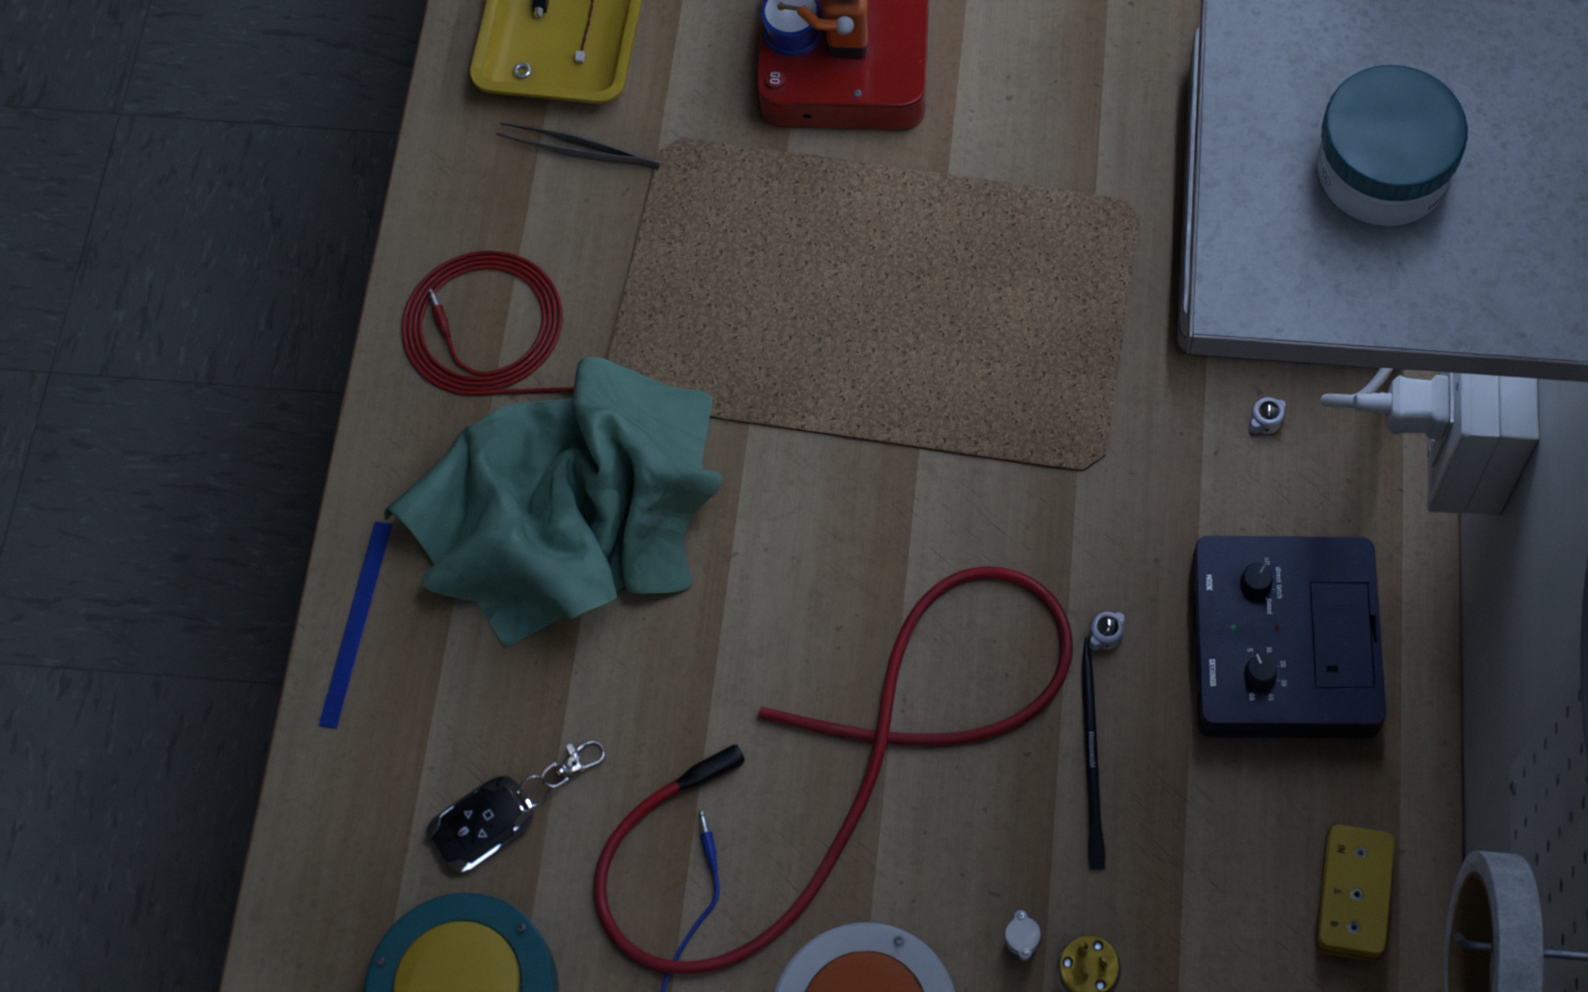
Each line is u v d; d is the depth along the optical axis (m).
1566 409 1.353
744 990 1.515
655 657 1.610
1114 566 1.643
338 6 2.735
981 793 1.572
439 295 1.726
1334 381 1.706
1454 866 1.556
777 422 1.683
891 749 1.584
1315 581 1.605
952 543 1.648
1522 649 1.426
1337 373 1.709
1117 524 1.656
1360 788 1.577
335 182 2.634
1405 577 1.642
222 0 2.736
